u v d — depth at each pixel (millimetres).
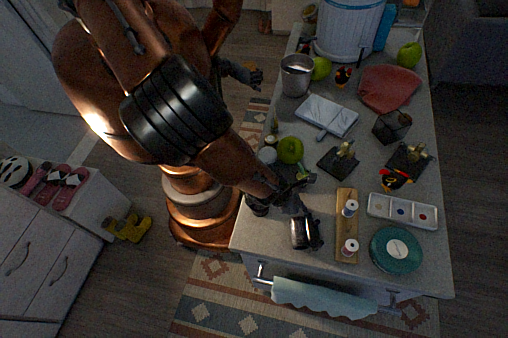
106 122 666
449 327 1411
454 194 1790
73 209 1439
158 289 1628
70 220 1494
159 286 1637
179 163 297
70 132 2376
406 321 1436
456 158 1930
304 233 739
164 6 665
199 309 1549
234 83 2537
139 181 2047
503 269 1533
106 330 1536
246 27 3007
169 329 1511
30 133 2410
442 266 717
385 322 1442
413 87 1037
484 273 1530
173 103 254
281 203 615
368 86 1033
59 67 595
